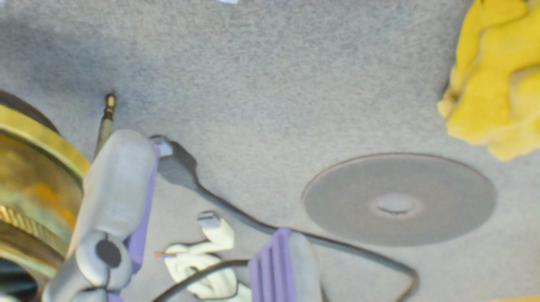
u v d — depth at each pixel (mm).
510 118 310
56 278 147
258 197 467
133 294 640
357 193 443
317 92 369
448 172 412
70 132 430
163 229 524
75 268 142
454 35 323
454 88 334
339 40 335
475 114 317
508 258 495
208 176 453
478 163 404
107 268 142
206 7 328
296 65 354
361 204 454
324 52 343
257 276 189
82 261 140
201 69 366
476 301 561
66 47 364
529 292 536
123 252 147
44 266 279
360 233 486
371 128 389
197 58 359
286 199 465
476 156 399
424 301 574
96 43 359
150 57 363
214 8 328
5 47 370
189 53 356
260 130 404
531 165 400
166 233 529
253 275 191
